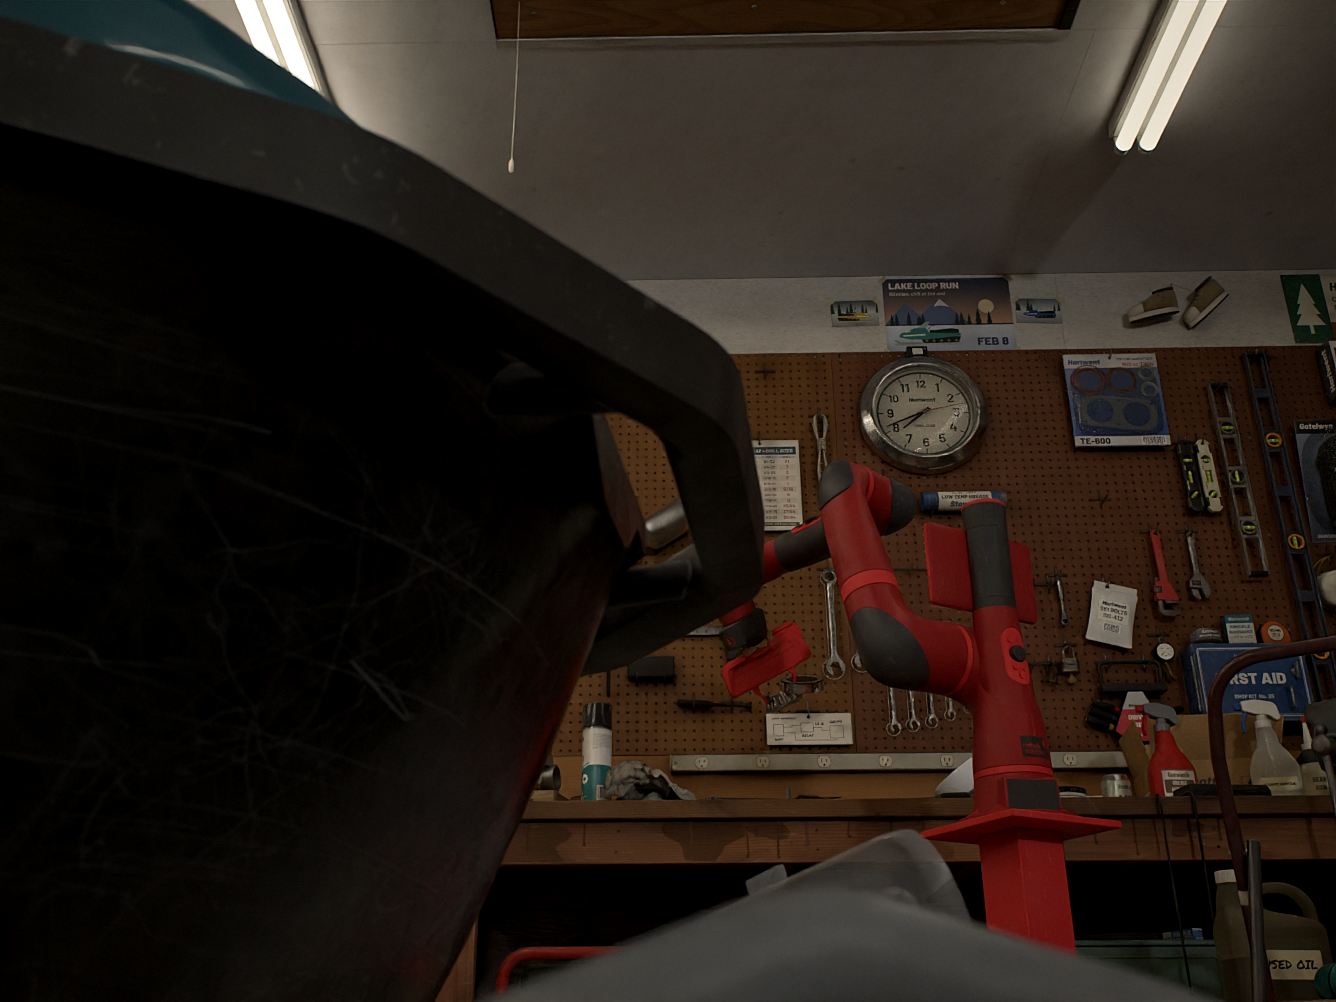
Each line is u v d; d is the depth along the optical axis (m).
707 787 3.527
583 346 0.456
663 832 2.797
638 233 3.972
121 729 0.397
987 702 2.391
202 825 0.414
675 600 0.695
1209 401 3.924
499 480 0.511
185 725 0.410
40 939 0.378
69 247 0.396
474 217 0.432
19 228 0.391
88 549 0.399
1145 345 4.056
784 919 0.190
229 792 0.420
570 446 0.545
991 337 4.079
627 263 4.113
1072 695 3.601
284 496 0.436
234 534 0.424
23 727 0.381
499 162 3.670
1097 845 2.764
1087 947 2.791
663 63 3.322
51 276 0.395
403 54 3.291
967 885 3.394
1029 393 3.972
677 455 0.528
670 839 2.790
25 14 0.406
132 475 0.407
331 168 0.400
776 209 3.866
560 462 0.541
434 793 0.518
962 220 3.917
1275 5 3.151
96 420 0.403
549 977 0.187
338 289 0.436
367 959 0.529
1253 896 2.078
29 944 0.376
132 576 0.404
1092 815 2.774
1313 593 3.653
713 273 4.164
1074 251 4.061
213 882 0.418
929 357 3.990
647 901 3.398
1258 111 3.488
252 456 0.428
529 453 0.526
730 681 2.932
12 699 0.381
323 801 0.452
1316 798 2.770
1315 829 2.766
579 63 3.321
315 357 0.437
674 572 0.684
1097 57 3.306
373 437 0.458
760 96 3.432
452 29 3.215
